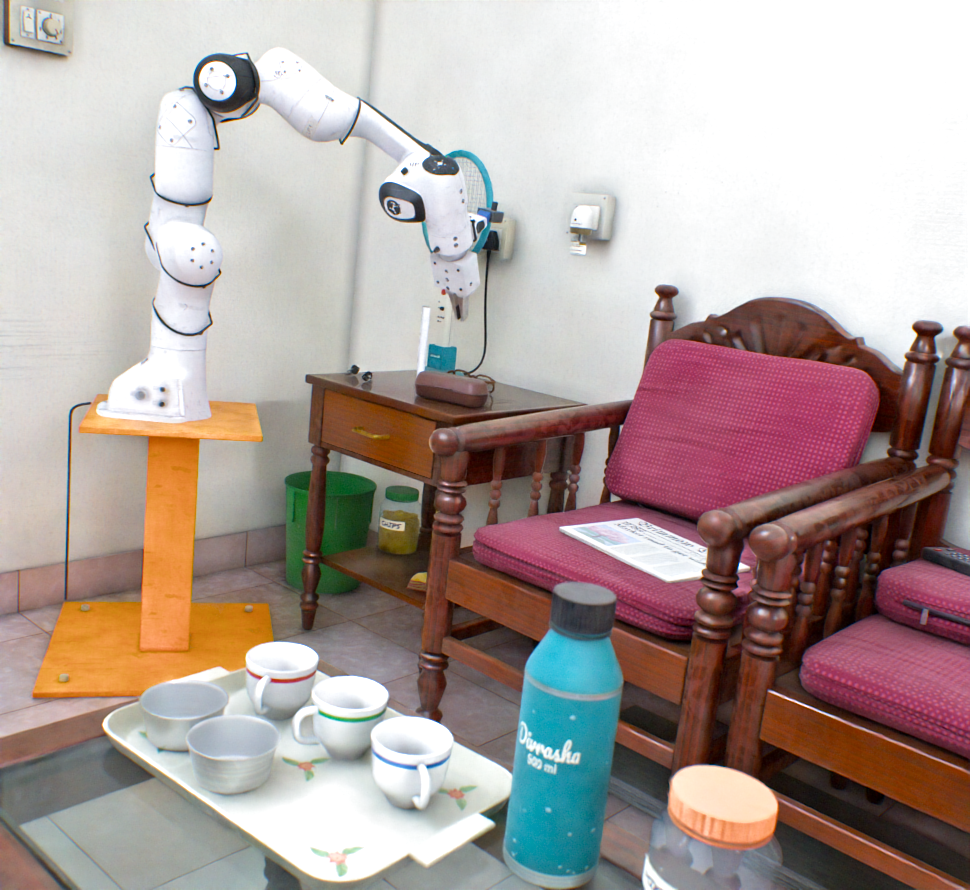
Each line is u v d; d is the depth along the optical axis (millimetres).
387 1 2724
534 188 2445
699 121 2140
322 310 2840
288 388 2813
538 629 1693
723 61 2094
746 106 2068
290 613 2539
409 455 2141
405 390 2261
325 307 2845
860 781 1348
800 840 1755
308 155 2698
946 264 1838
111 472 2483
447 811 959
